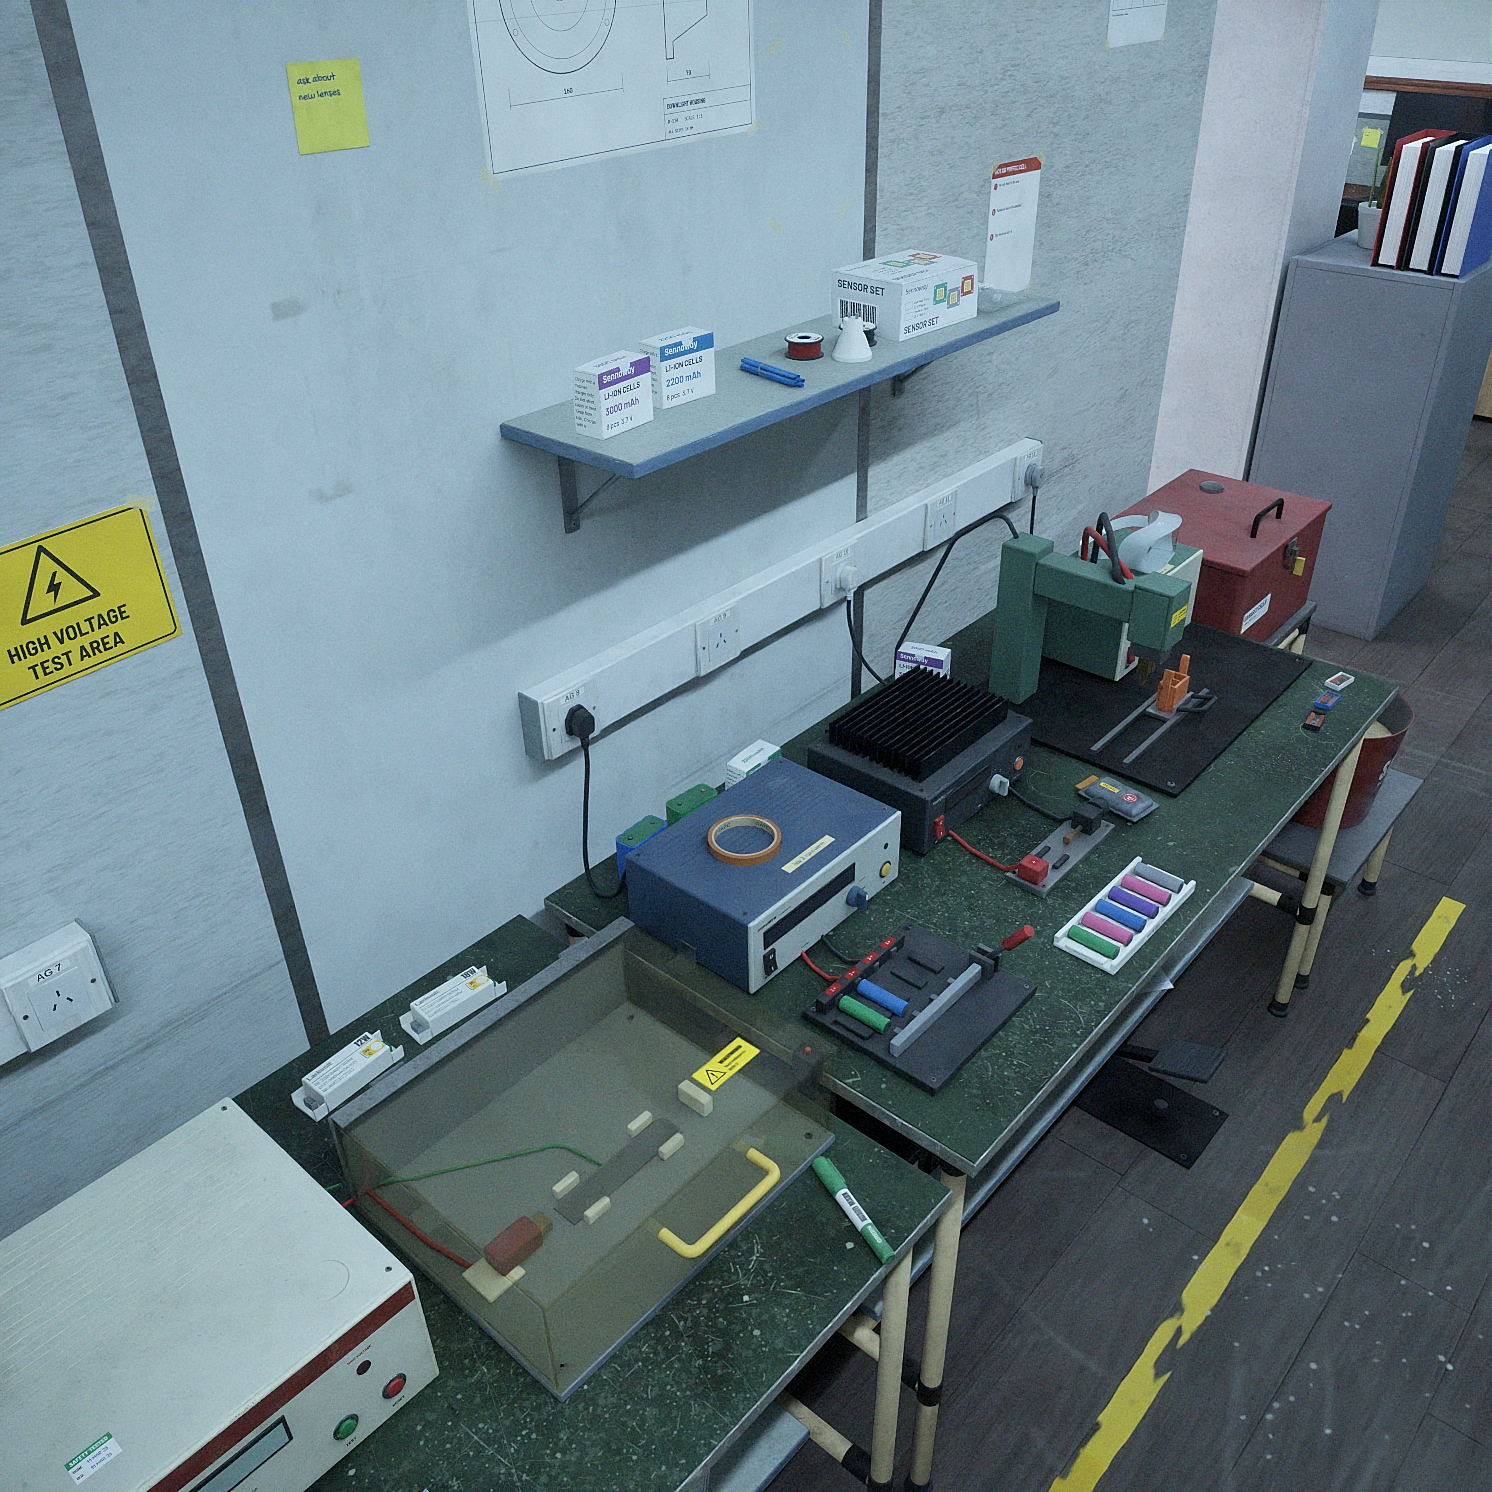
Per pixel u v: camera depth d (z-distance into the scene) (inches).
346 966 61.11
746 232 64.08
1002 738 72.84
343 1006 61.86
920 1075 56.40
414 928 63.66
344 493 52.04
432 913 64.24
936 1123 54.72
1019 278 84.56
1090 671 85.51
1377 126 227.37
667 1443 43.27
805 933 62.94
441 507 55.96
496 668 61.74
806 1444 72.65
